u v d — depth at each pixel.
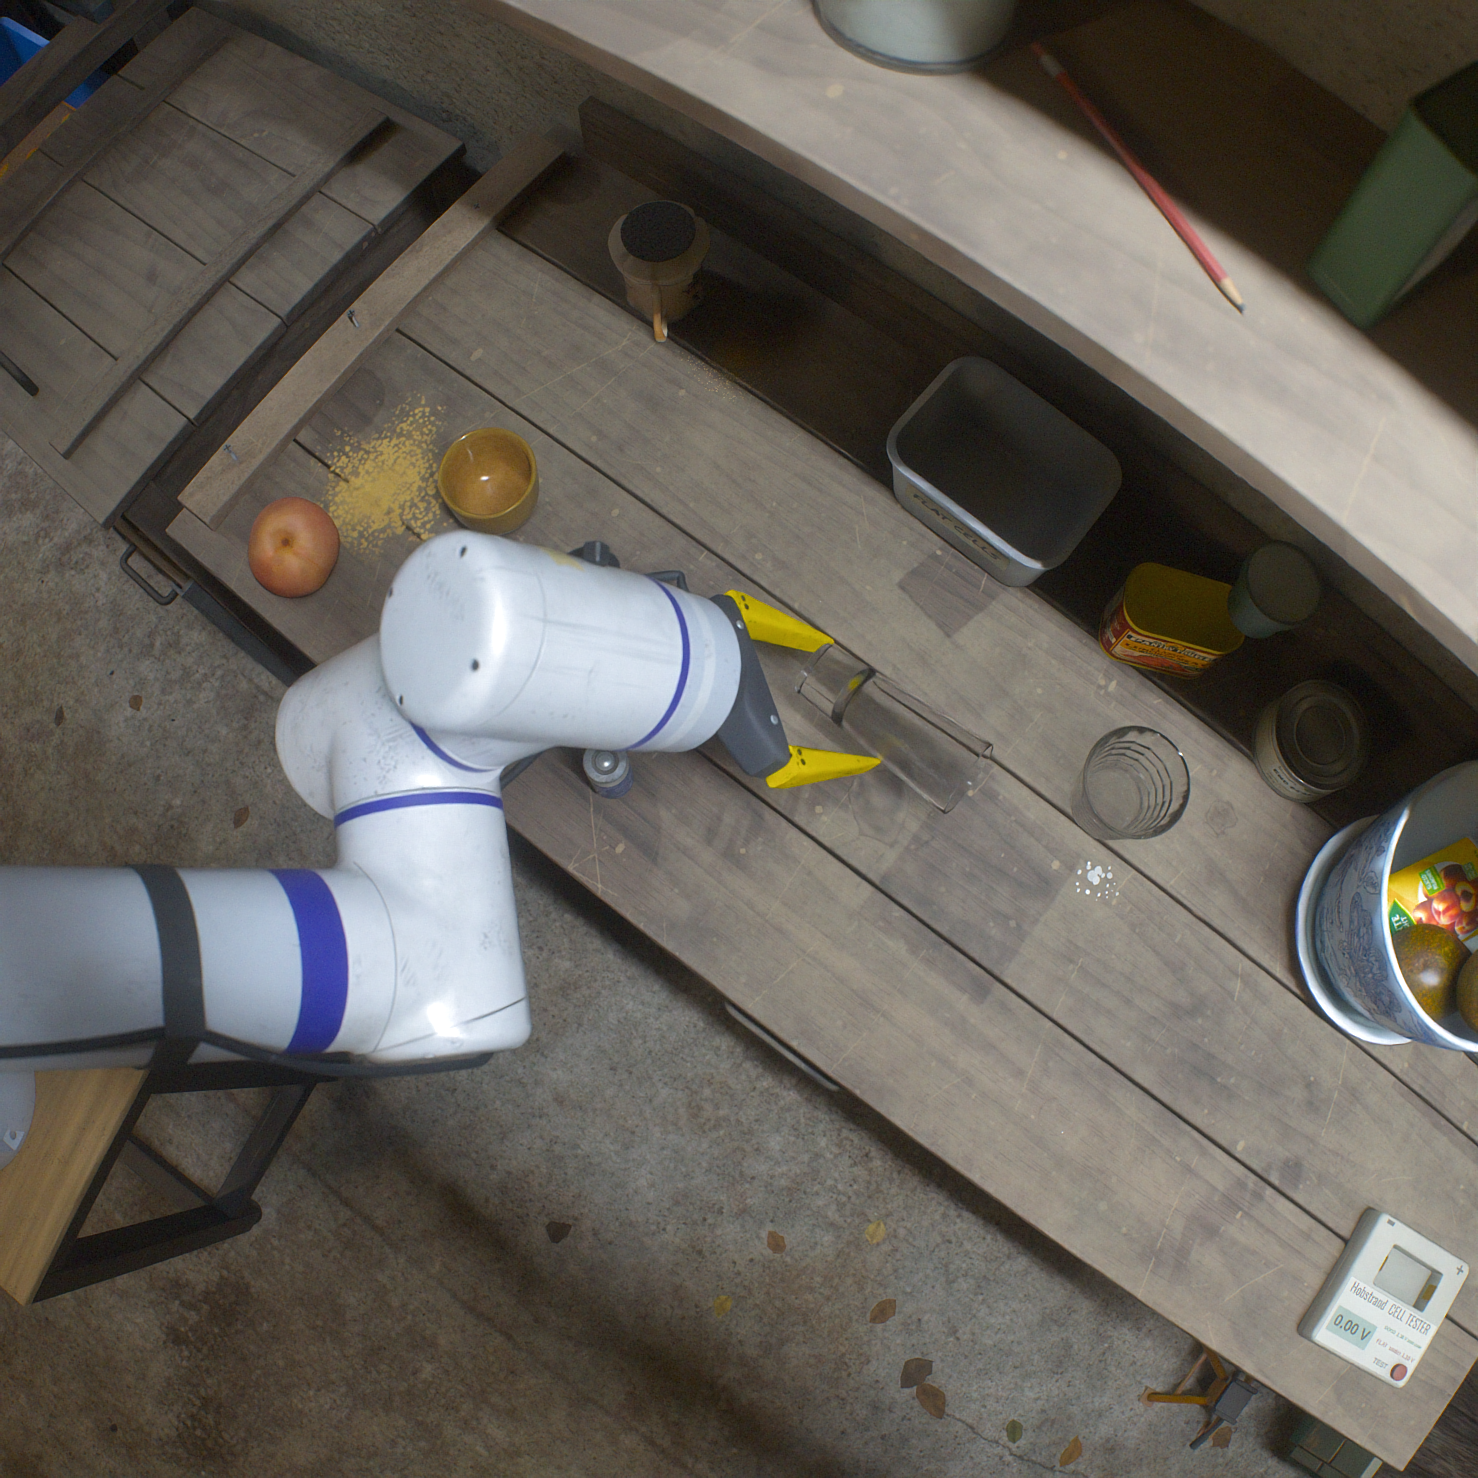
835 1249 1.642
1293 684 0.994
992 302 0.951
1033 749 0.979
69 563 1.858
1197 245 0.511
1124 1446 1.570
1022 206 0.521
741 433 1.037
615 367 1.051
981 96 0.536
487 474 1.015
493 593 0.572
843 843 0.961
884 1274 1.634
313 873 0.629
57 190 1.182
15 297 1.166
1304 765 0.934
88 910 0.515
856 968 0.940
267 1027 0.576
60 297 1.164
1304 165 0.534
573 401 1.043
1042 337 0.946
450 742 0.657
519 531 1.016
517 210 1.090
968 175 0.524
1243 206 0.526
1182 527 0.995
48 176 1.207
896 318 1.024
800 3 0.550
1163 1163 0.906
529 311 1.064
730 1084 1.692
